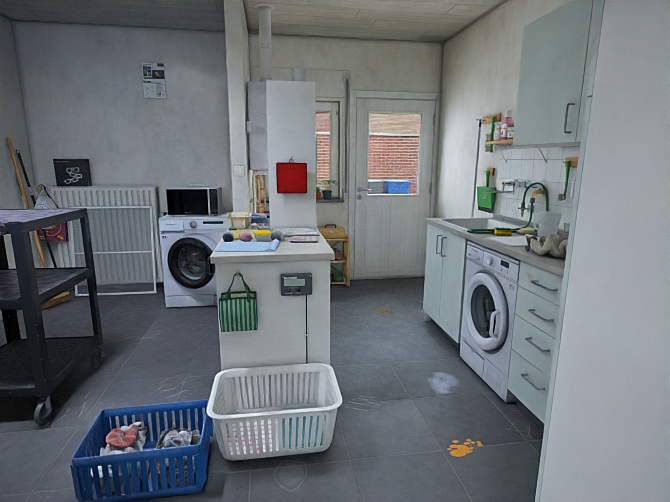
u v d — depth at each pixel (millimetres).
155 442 2000
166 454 1669
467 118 3988
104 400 2402
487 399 2438
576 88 2091
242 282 2106
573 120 2117
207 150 4344
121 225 4237
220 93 4248
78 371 2729
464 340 2871
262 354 2204
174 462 1687
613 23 801
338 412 2302
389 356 2969
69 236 4207
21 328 3417
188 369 2765
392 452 1988
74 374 2690
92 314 2770
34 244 3986
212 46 4146
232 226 2934
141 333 3335
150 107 4176
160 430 1993
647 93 734
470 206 3975
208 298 3925
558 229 2741
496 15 3438
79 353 2553
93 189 4149
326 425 1877
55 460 1920
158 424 2187
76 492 1645
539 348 1980
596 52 847
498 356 2435
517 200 3202
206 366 2807
